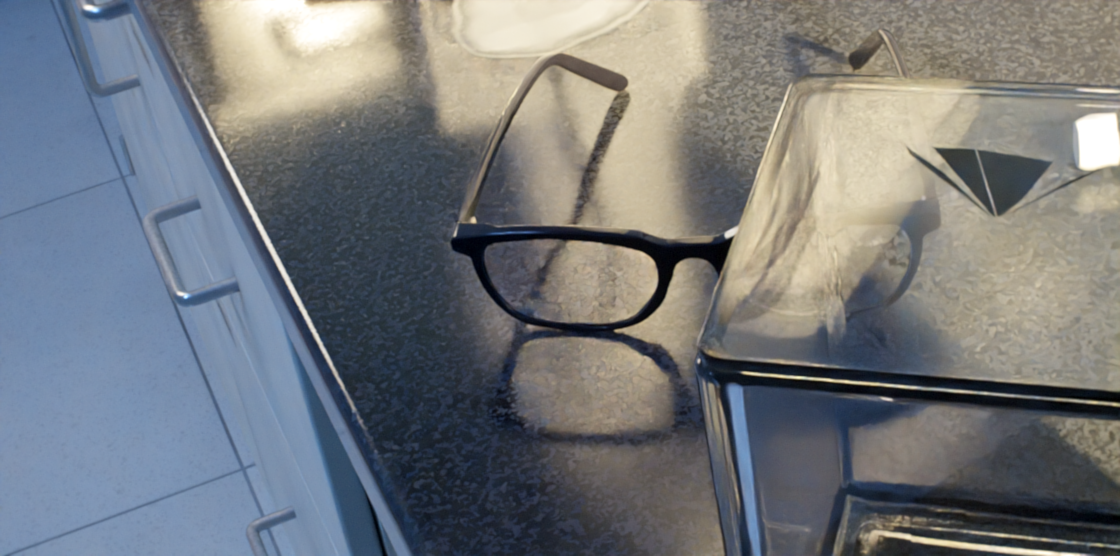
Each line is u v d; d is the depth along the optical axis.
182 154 1.190
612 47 0.685
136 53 1.294
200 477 1.832
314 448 0.991
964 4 0.677
